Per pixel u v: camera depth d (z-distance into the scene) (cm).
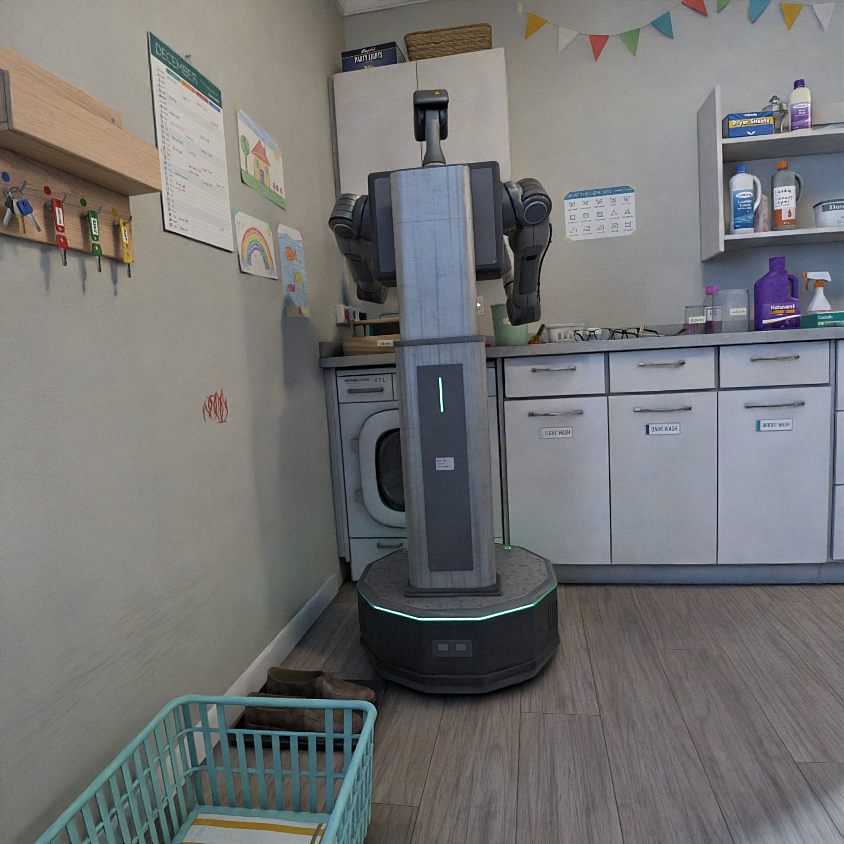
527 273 181.3
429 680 145.1
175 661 124.2
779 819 102.7
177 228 130.1
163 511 122.7
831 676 146.0
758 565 205.7
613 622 185.6
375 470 218.5
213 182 146.0
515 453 210.2
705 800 109.0
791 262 241.0
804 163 235.3
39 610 90.1
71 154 89.4
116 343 110.3
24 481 88.5
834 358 188.3
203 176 141.4
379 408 219.5
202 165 141.1
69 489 97.5
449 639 143.6
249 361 163.6
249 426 162.2
